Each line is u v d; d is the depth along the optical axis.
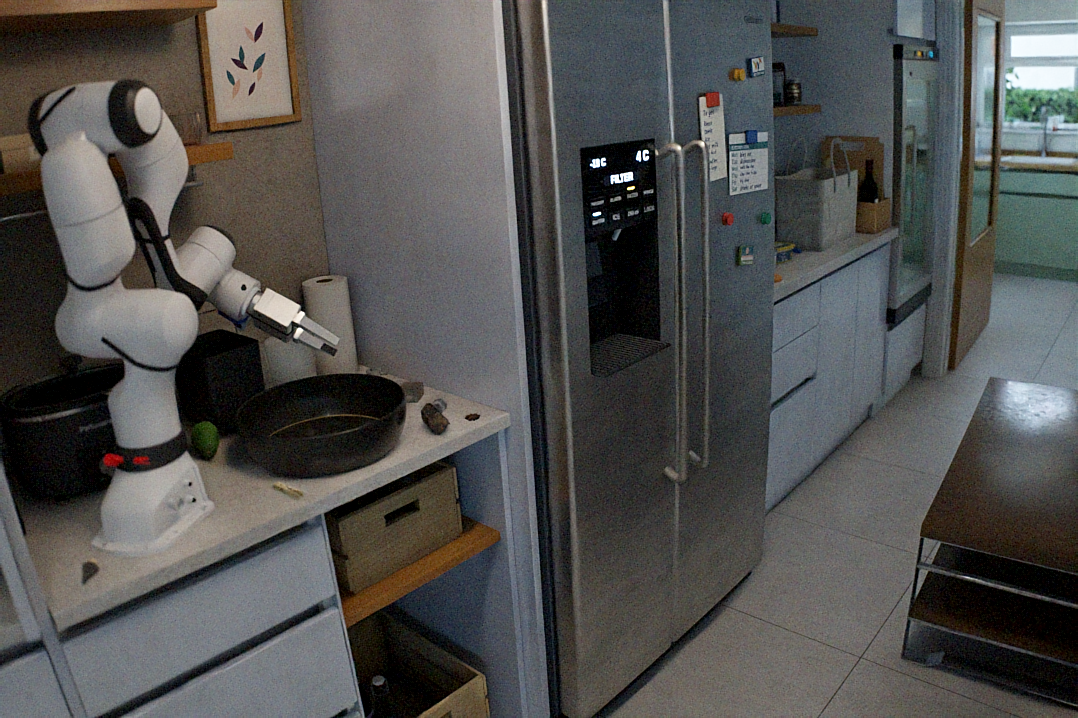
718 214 1.889
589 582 1.719
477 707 1.810
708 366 1.836
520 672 1.811
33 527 1.232
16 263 1.435
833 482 2.993
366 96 1.710
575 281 1.531
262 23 1.733
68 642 1.032
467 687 1.774
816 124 3.393
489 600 1.812
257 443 1.368
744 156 1.942
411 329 1.795
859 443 3.292
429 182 1.629
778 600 2.322
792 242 2.922
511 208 1.496
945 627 1.885
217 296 1.497
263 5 1.726
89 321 1.145
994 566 2.086
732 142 1.890
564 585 1.714
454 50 1.485
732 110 1.879
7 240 1.417
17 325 1.452
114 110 1.062
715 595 2.202
